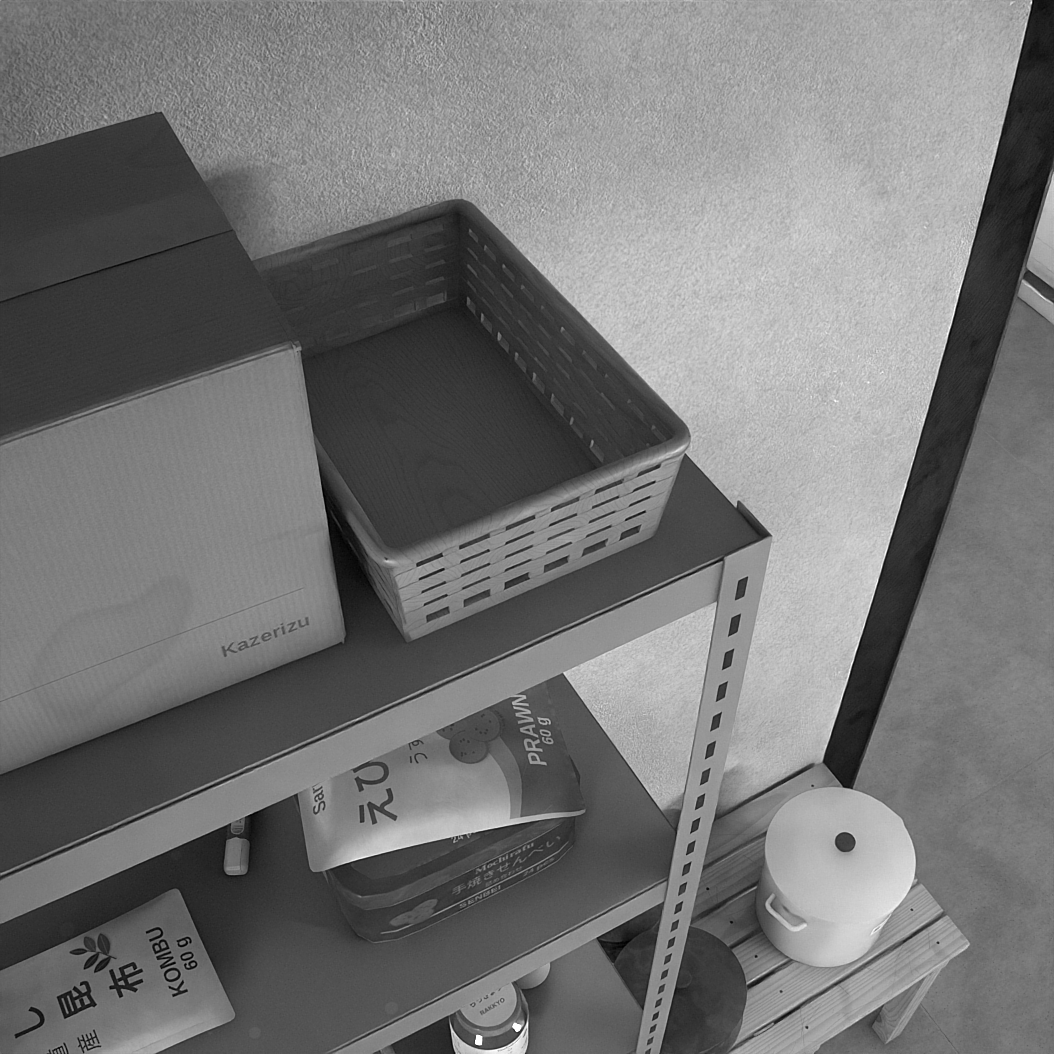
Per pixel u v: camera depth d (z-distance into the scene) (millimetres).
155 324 604
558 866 1126
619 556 806
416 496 836
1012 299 1661
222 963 1056
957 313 1613
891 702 2931
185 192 686
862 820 2027
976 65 1313
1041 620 3101
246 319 605
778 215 1314
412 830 1002
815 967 2066
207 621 687
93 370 580
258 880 1111
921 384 1680
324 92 954
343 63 945
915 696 2942
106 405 564
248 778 700
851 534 1849
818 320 1469
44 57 819
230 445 613
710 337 1389
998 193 1488
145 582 645
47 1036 962
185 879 1110
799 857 1982
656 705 1880
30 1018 973
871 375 1602
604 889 1110
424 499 834
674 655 1809
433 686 738
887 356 1593
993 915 2552
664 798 2113
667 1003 1357
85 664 663
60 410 560
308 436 634
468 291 955
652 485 769
